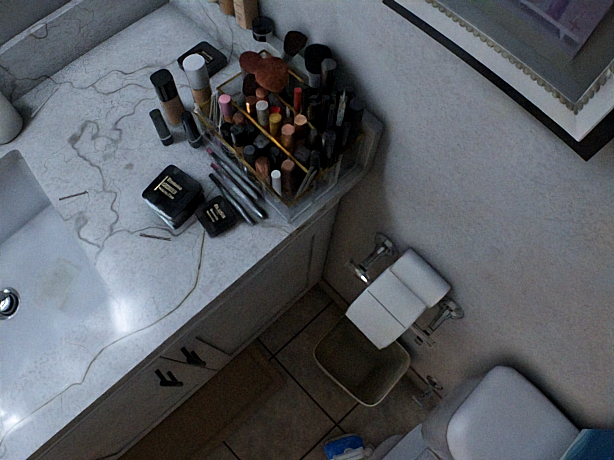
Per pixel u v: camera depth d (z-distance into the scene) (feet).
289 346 4.596
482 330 2.377
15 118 2.057
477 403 2.099
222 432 4.150
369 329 2.420
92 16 2.206
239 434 4.205
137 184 2.015
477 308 2.250
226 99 1.846
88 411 1.651
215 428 4.164
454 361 3.101
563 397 2.093
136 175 2.034
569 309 1.600
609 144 1.014
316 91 1.822
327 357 4.542
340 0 1.478
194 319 1.816
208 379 4.073
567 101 0.926
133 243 1.894
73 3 2.078
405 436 3.761
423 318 3.014
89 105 2.200
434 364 3.547
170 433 4.126
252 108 1.866
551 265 1.529
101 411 2.228
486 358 2.591
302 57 1.950
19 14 1.918
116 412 2.571
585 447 1.853
